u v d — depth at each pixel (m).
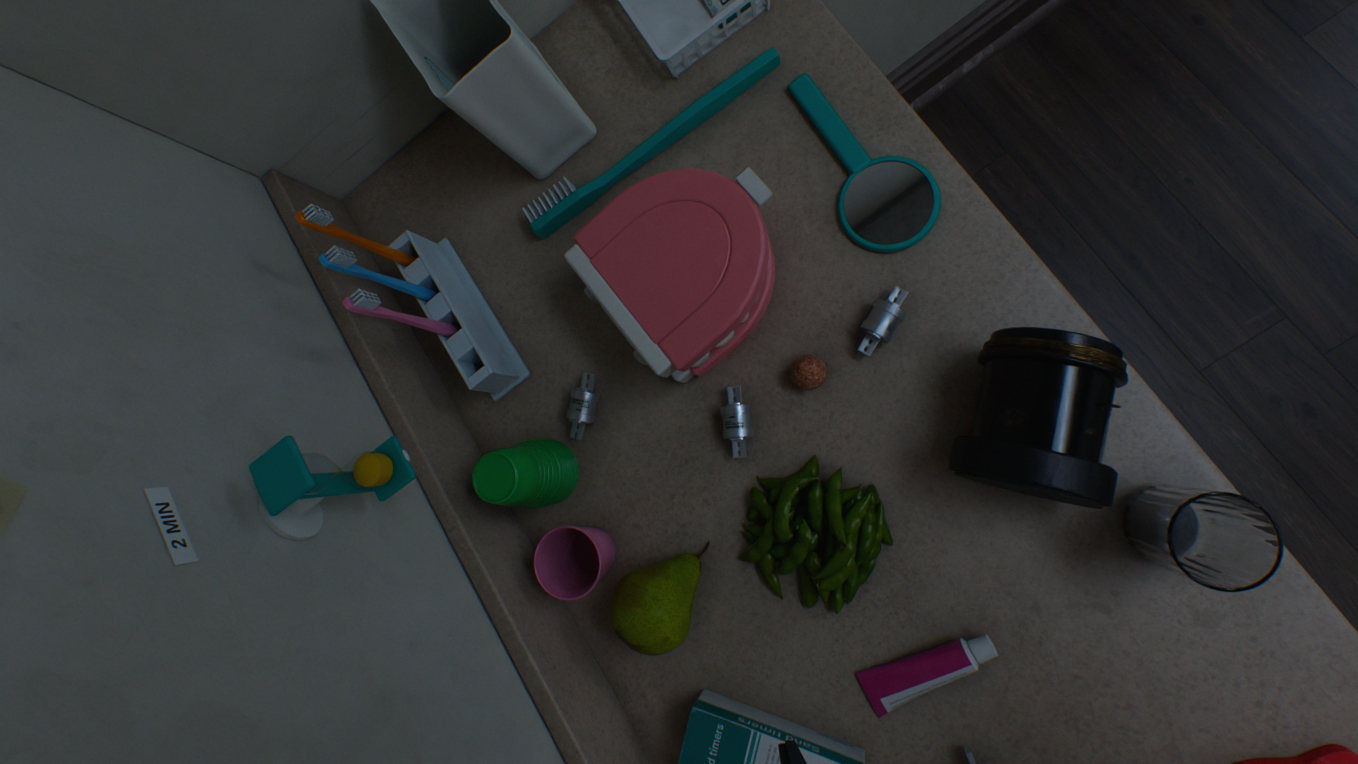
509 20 0.635
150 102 0.579
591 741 0.573
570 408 0.668
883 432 0.613
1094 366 0.484
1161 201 1.357
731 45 0.690
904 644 0.590
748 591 0.629
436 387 0.718
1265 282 1.296
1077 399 0.487
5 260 0.405
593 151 0.719
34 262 0.421
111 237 0.487
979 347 0.599
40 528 0.333
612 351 0.690
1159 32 1.391
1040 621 0.564
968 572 0.582
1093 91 1.412
